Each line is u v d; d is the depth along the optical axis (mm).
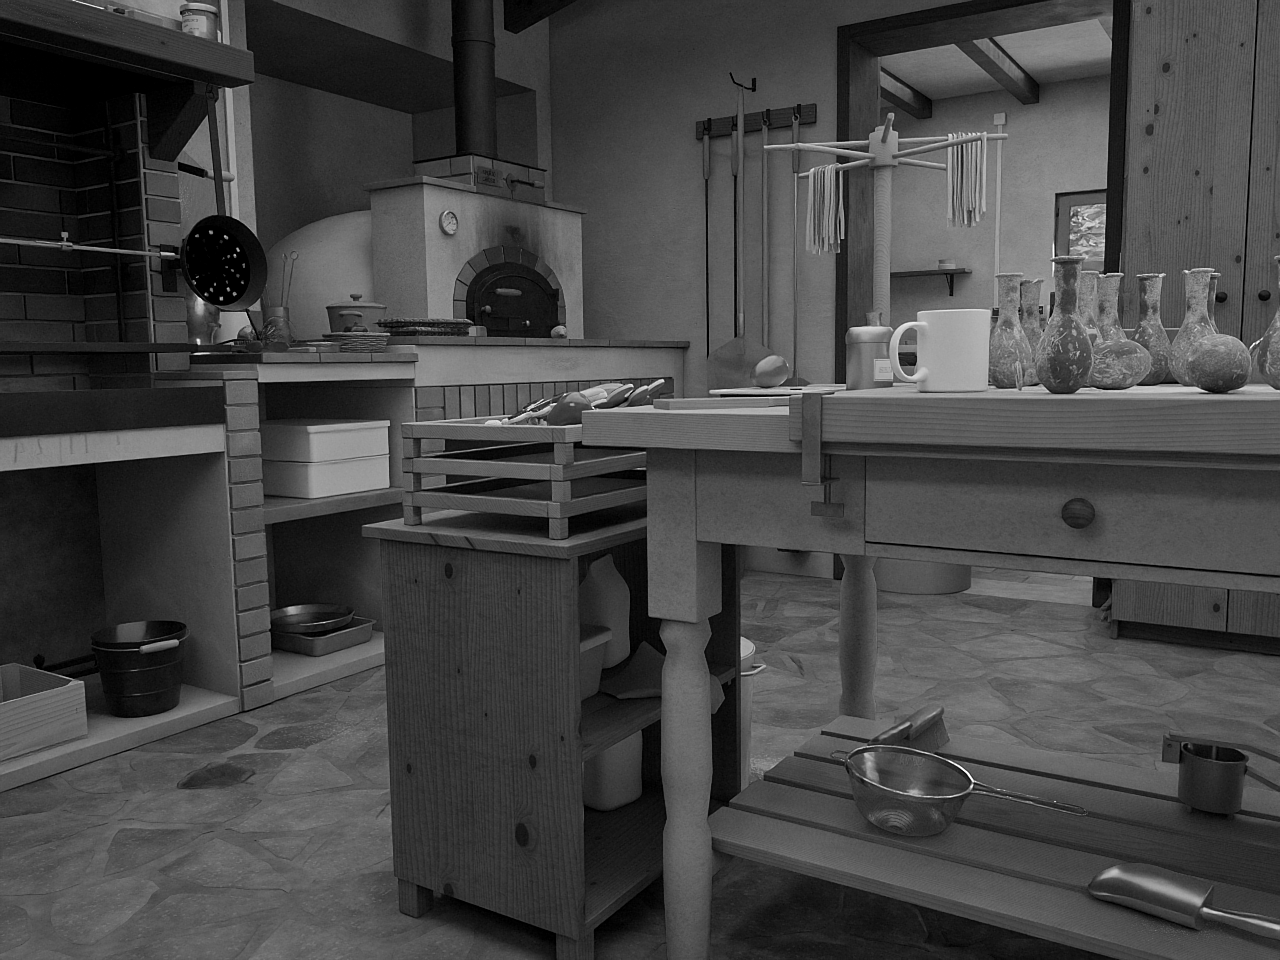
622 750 1837
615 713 1597
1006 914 1261
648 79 4378
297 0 3488
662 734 1428
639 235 4477
